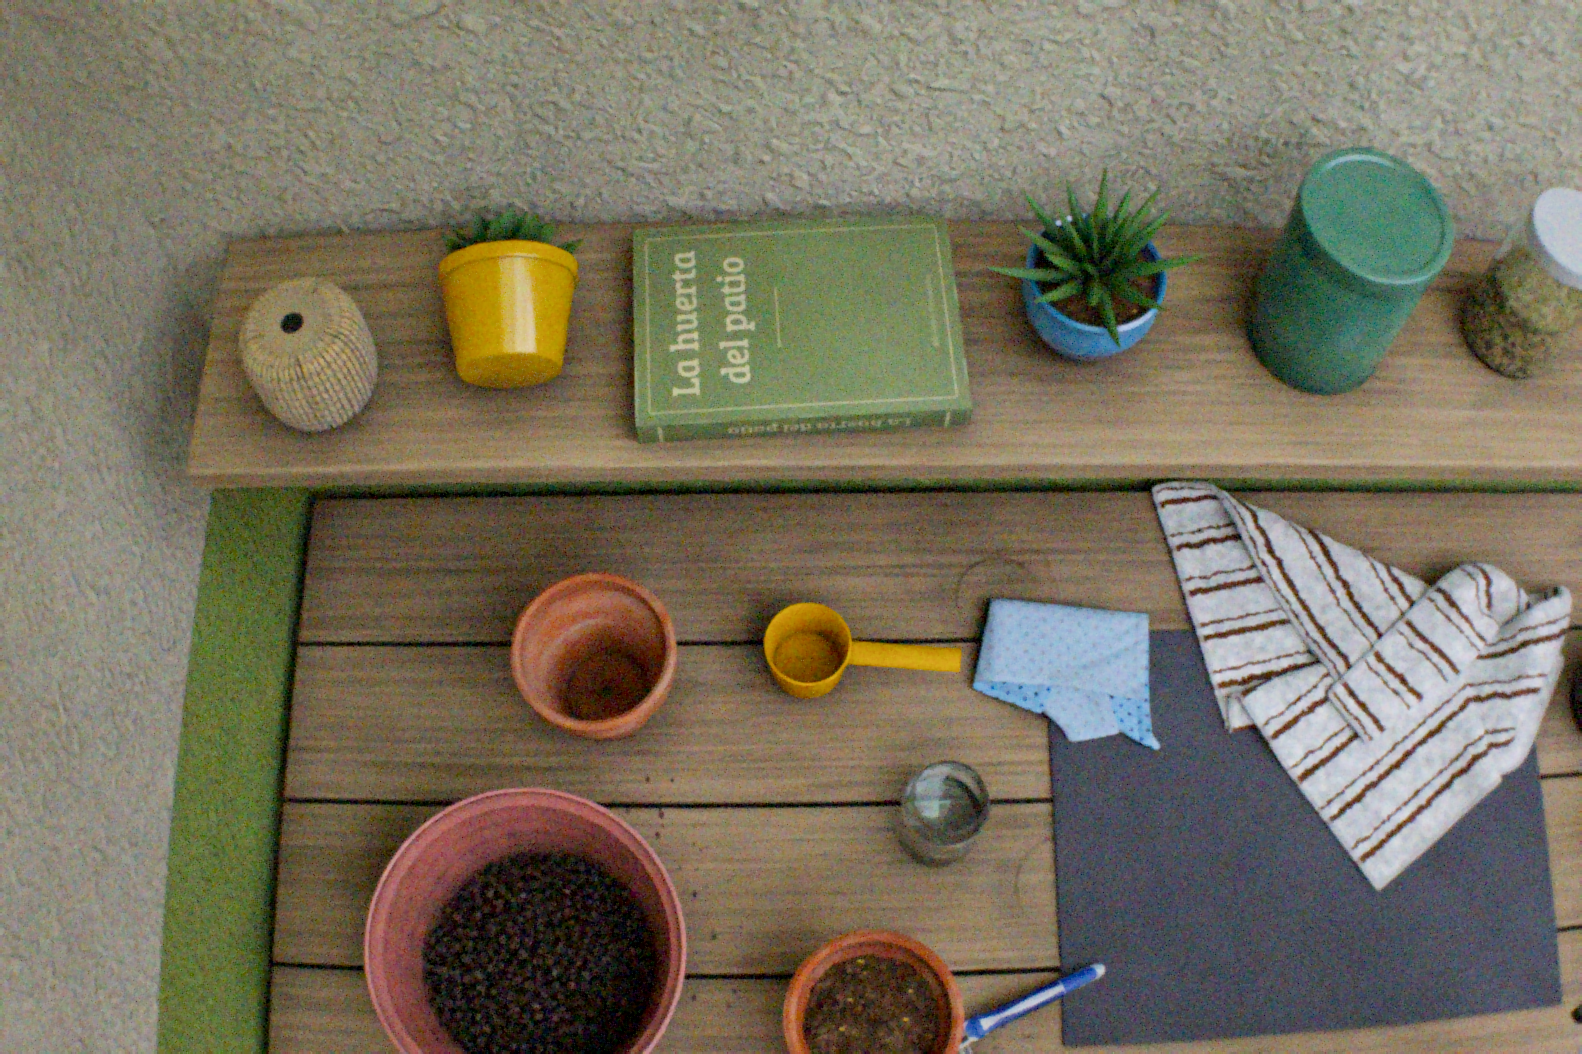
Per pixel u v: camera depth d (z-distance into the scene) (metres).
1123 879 1.157
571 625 1.174
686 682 1.222
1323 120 0.849
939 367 0.865
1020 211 0.943
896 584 1.256
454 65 0.804
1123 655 1.227
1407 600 1.224
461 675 1.223
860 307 0.880
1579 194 0.805
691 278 0.888
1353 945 1.135
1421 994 1.118
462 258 0.826
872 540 1.271
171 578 0.985
